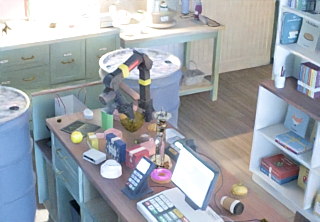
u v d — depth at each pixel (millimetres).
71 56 4876
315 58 3841
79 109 3670
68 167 3180
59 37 4718
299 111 4267
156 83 4162
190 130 5279
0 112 3561
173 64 4438
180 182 2503
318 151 3805
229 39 6484
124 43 5068
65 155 3208
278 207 4204
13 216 3702
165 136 2887
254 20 6561
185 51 6175
